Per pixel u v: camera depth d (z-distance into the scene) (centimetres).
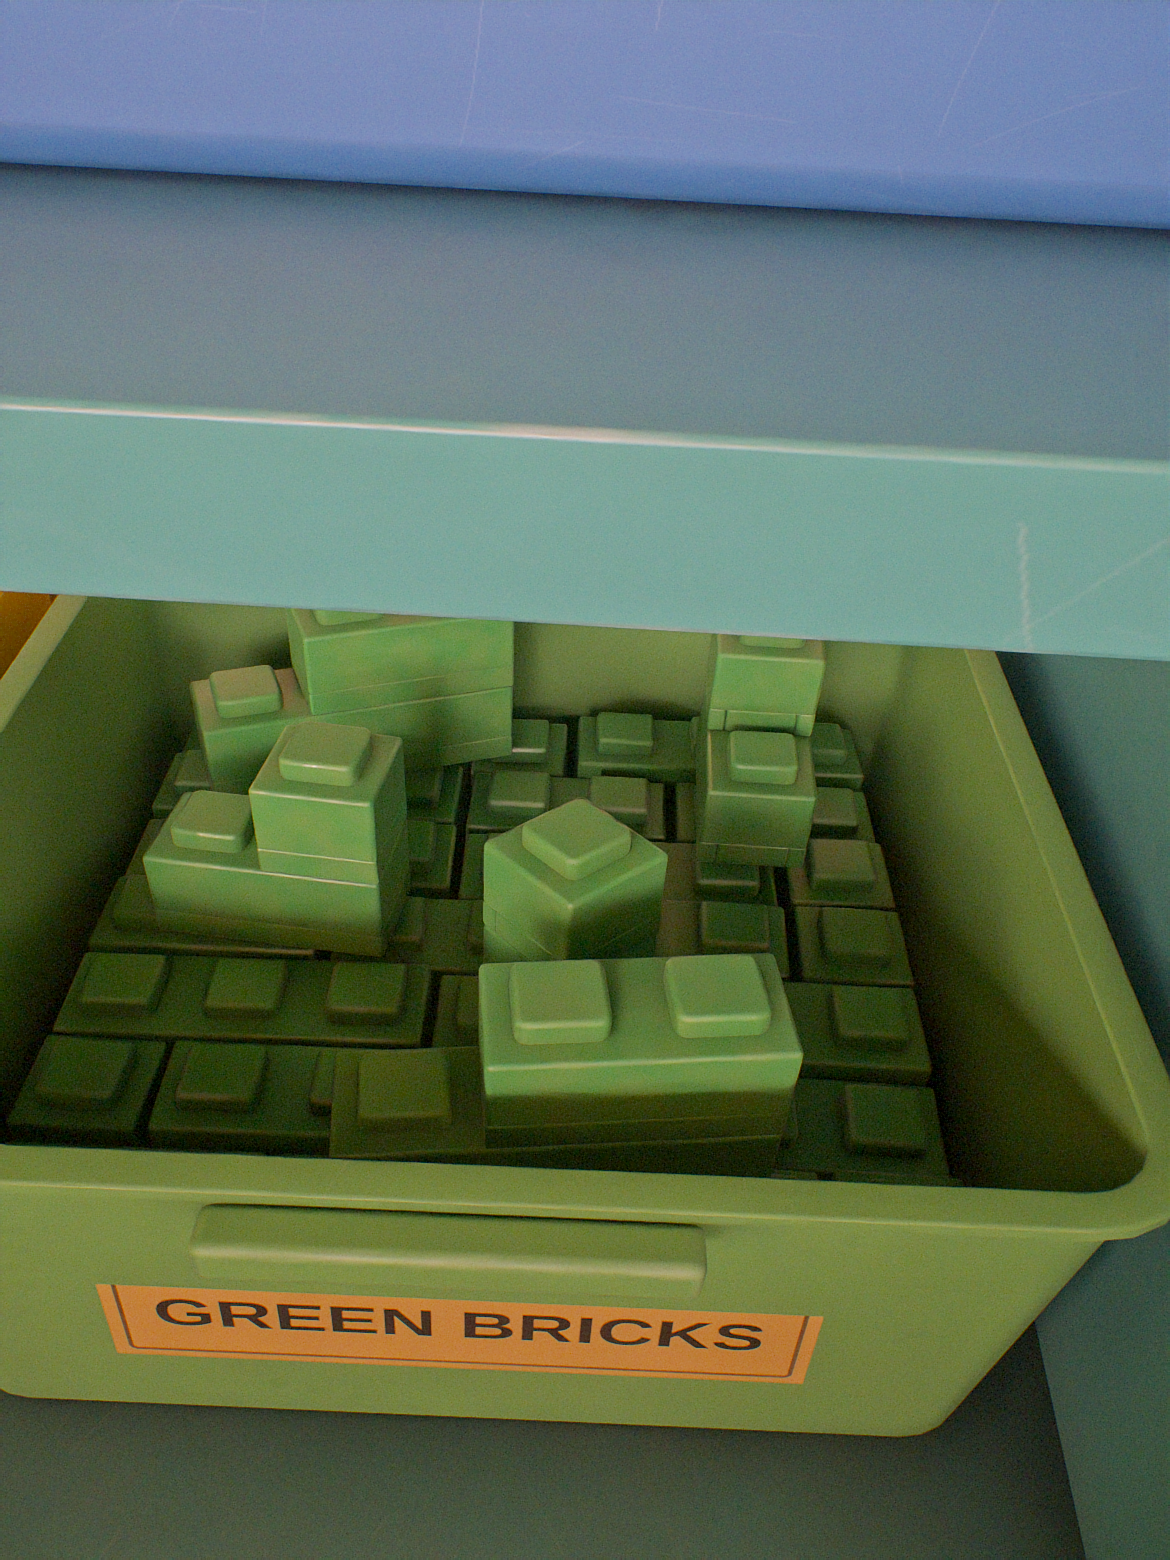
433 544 10.0
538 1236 24.5
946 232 13.5
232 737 41.6
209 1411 34.7
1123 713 34.5
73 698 40.5
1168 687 31.8
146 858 36.6
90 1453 33.8
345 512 9.8
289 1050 36.1
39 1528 32.3
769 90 12.8
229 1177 24.9
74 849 40.6
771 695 40.9
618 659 48.8
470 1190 24.8
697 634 48.0
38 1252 28.1
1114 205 13.3
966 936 37.7
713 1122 29.2
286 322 10.8
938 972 39.7
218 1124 34.0
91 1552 31.9
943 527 9.6
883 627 10.2
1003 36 12.2
